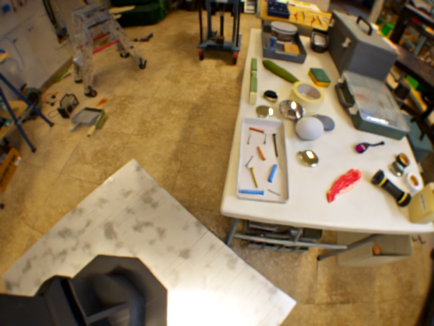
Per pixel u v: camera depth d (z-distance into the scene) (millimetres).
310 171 467
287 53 712
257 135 527
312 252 993
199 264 354
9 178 1253
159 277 339
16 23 1273
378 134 525
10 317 95
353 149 503
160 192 440
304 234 1046
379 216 389
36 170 1318
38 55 1699
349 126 553
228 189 446
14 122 1190
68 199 1187
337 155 492
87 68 1593
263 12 986
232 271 345
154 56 2185
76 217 401
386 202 407
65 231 381
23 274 312
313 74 664
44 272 323
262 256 1001
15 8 1183
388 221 379
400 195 380
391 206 399
